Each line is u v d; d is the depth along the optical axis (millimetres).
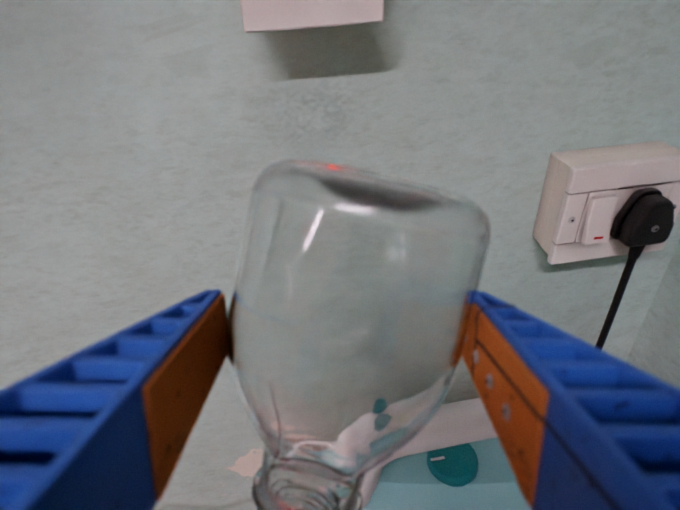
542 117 374
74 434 68
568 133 385
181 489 584
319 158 365
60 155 335
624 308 517
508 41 337
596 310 512
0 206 349
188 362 102
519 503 371
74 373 89
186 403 100
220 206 376
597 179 364
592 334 534
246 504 625
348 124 353
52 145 330
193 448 542
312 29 313
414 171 384
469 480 377
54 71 304
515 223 429
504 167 394
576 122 381
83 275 393
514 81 354
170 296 418
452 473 378
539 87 359
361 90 341
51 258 379
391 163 377
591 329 529
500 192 408
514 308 117
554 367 87
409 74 339
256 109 337
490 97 358
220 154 352
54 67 303
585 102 372
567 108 373
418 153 375
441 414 353
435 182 393
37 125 321
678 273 477
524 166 397
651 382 81
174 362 93
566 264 467
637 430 67
